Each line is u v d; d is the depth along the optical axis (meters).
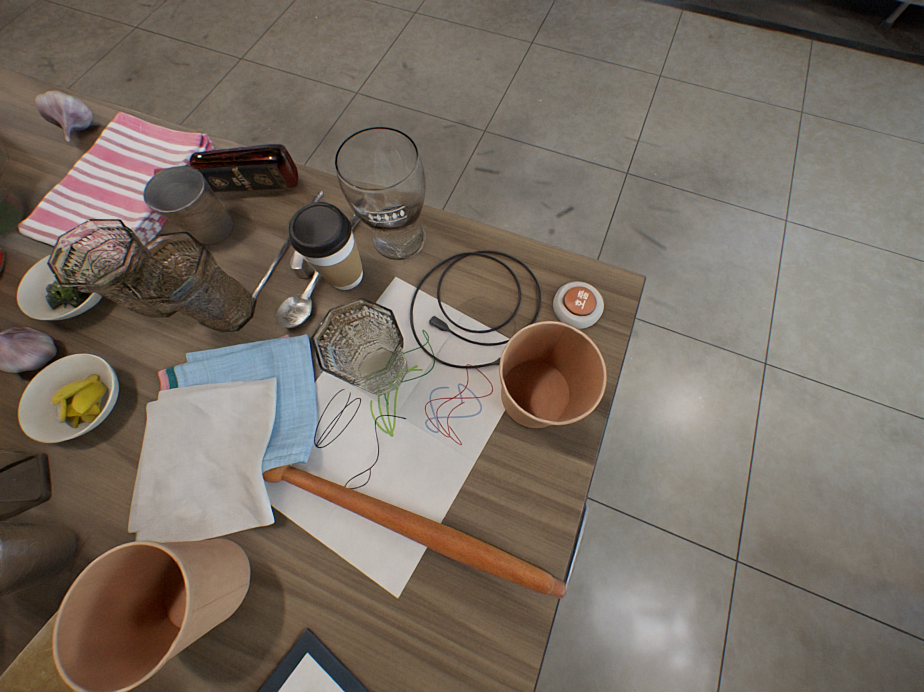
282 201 0.543
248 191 0.550
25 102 0.617
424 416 0.434
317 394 0.443
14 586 0.336
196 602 0.295
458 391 0.444
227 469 0.403
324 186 0.553
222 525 0.393
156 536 0.390
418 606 0.369
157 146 0.564
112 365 0.458
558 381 0.436
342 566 0.382
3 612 0.370
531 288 0.492
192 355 0.446
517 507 0.400
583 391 0.388
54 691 0.326
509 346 0.359
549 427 0.429
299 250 0.398
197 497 0.398
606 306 0.482
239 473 0.397
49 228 0.503
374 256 0.510
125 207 0.527
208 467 0.404
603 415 0.434
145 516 0.395
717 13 1.820
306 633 0.359
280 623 0.365
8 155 0.577
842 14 1.815
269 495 0.405
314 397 0.436
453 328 0.472
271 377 0.442
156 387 0.448
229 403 0.428
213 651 0.358
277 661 0.355
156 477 0.406
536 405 0.426
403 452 0.420
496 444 0.423
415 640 0.360
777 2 1.851
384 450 0.421
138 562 0.333
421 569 0.380
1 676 0.328
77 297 0.471
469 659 0.354
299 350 0.452
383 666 0.353
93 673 0.280
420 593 0.373
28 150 0.580
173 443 0.415
